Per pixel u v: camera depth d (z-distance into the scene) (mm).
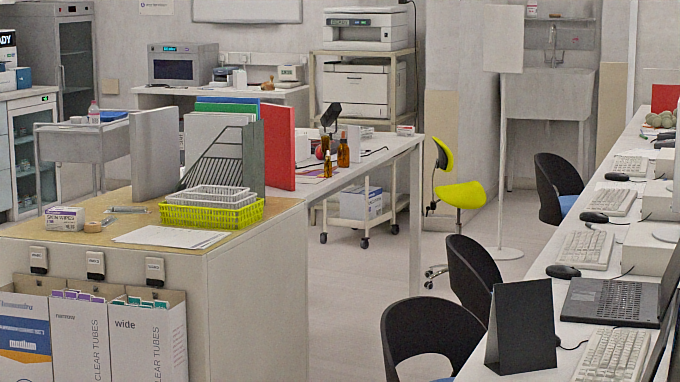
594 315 2829
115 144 6021
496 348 2522
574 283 3114
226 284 3289
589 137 8421
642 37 8623
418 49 7530
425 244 6918
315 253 6705
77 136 5885
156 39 8307
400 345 2963
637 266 3263
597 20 8238
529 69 8363
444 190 5868
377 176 7902
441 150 5791
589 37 8269
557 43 8360
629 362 2452
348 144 4688
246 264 3421
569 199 5362
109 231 3407
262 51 8028
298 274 3857
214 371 3247
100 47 8487
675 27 8524
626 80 8043
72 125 5858
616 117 8118
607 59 8072
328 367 4758
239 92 7493
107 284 3237
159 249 3182
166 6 8224
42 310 3212
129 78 8450
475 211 7716
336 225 6908
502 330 2456
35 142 5937
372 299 5752
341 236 7137
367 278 6150
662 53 8593
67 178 8240
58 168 8032
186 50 7810
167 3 8216
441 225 7243
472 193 5833
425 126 7156
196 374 3203
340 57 7735
